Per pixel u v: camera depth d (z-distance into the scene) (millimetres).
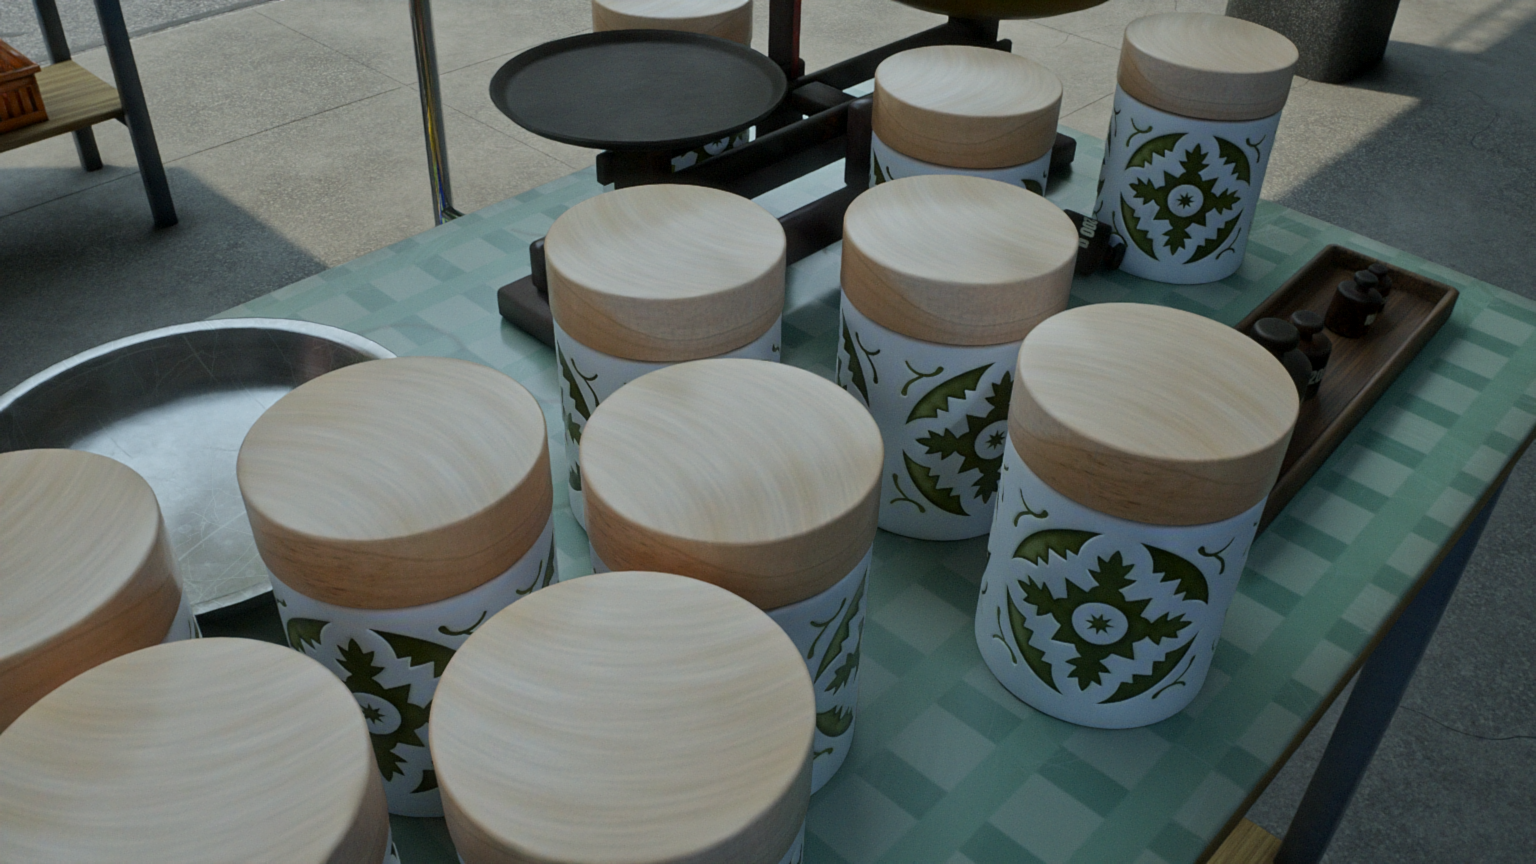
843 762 496
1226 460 427
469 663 347
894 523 598
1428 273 816
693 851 301
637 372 522
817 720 457
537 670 345
